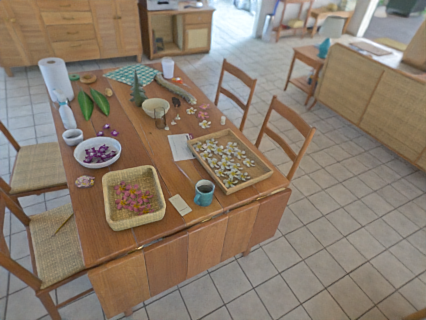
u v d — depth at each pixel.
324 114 3.311
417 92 2.238
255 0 6.281
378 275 1.834
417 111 2.284
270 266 1.810
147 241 1.065
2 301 1.558
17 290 1.596
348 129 3.109
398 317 1.661
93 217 1.114
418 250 2.010
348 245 1.981
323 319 1.602
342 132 3.054
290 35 5.441
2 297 1.572
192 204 1.201
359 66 2.599
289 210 2.169
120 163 1.353
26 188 1.563
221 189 1.280
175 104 1.772
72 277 1.244
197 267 1.368
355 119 2.835
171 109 1.756
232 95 2.116
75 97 1.758
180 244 1.144
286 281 1.746
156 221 1.122
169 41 4.362
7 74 3.284
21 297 1.571
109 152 1.393
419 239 2.079
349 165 2.642
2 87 3.129
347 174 2.544
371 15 5.486
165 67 2.005
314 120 3.192
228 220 1.224
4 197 1.256
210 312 1.577
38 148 1.809
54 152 1.793
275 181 1.351
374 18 6.930
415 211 2.281
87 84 1.892
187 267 1.314
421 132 2.312
